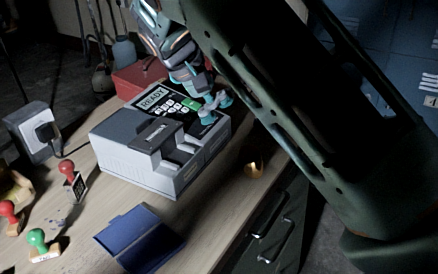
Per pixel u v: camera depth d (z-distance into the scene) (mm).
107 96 3004
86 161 917
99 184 848
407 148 250
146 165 764
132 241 702
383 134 262
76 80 3259
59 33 3745
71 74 3358
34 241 651
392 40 1666
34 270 678
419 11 1530
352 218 269
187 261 673
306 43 261
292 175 1035
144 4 410
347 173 269
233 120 1018
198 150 814
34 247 719
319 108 260
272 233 1030
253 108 301
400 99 254
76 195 789
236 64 253
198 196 800
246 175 842
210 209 768
